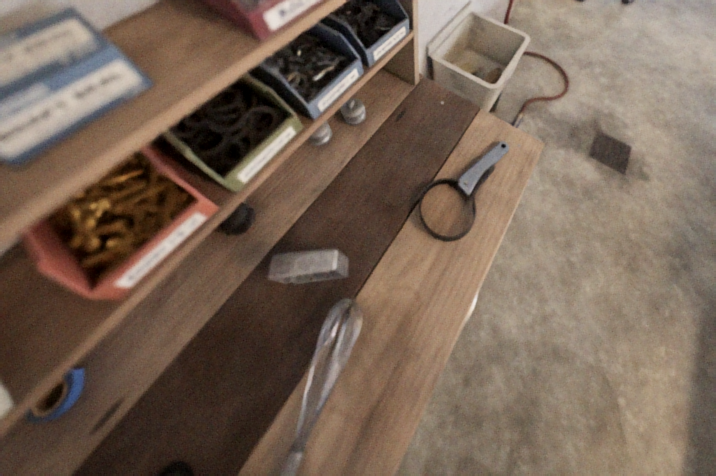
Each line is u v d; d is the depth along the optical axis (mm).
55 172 247
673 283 1292
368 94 794
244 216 557
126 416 418
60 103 250
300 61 547
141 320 485
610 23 2395
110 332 473
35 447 395
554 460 961
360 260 556
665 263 1340
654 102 1914
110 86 275
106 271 335
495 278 1273
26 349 313
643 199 1518
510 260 1318
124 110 287
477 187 627
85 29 270
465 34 1511
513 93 1902
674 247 1383
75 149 260
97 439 403
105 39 272
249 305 506
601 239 1390
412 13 628
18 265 359
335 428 424
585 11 2477
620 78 2029
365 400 443
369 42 585
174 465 390
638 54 2186
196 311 497
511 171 681
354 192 633
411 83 824
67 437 402
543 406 1039
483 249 578
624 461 966
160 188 390
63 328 326
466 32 1511
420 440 975
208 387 442
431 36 1228
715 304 1251
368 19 630
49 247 323
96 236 355
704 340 1174
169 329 480
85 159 255
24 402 291
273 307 506
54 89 244
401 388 453
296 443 403
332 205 615
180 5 386
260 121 492
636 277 1300
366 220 600
